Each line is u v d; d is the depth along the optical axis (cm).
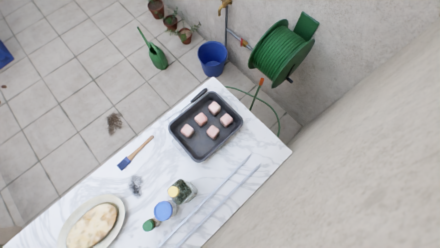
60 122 189.2
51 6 242.4
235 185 87.2
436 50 40.7
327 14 98.5
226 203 84.7
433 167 15.9
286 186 50.5
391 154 22.8
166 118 98.5
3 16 238.9
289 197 40.8
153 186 87.4
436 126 20.0
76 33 226.9
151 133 95.9
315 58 122.3
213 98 100.4
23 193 167.1
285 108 188.4
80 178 171.0
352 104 70.1
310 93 147.2
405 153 20.7
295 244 23.6
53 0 246.0
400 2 74.0
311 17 105.7
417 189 15.5
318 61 122.0
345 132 47.0
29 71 209.8
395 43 84.2
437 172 15.1
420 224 12.8
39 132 185.9
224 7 146.7
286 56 102.2
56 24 232.1
